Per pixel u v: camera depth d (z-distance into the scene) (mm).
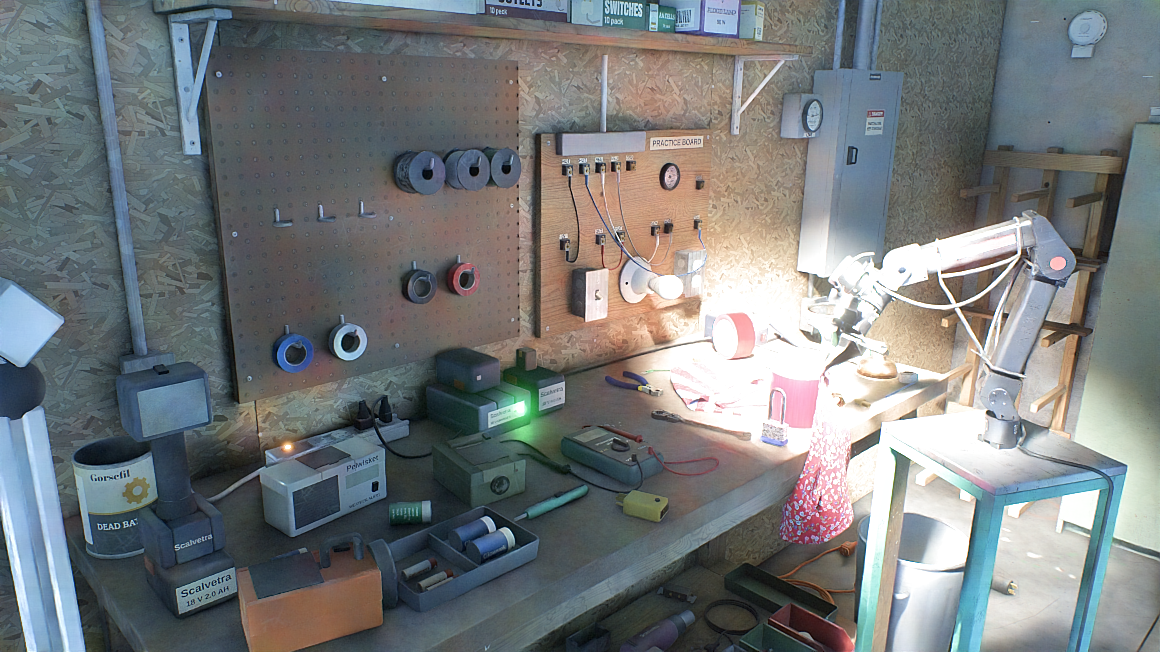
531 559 1134
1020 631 2454
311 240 1386
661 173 1971
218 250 1307
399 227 1500
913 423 1671
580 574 1121
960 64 3053
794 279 2547
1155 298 2653
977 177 3387
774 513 2771
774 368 1639
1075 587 2681
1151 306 2665
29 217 1121
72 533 1187
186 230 1267
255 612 909
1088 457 1524
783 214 2428
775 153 2333
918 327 3285
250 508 1266
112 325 1222
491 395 1556
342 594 956
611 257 1919
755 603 2256
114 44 1149
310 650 948
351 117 1390
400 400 1611
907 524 2407
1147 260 2650
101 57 1122
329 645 957
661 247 2037
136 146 1195
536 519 1247
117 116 1170
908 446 1605
